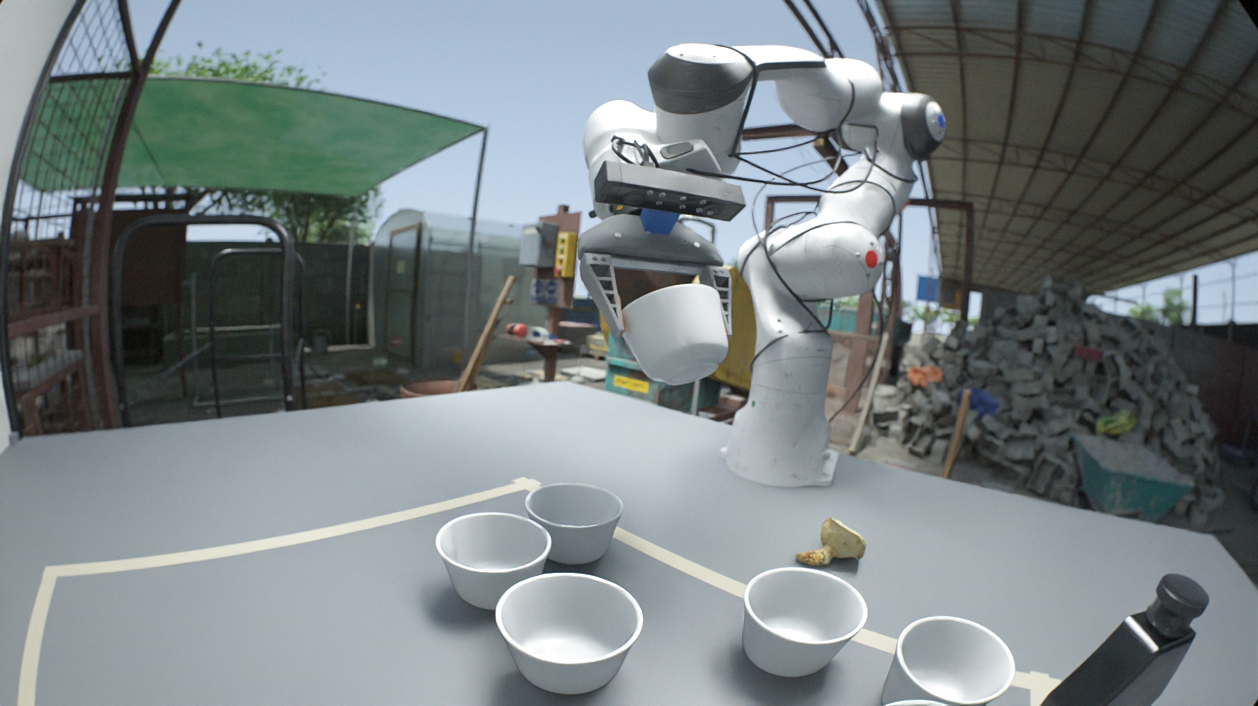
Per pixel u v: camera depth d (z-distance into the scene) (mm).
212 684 130
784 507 502
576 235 2236
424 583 305
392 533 370
